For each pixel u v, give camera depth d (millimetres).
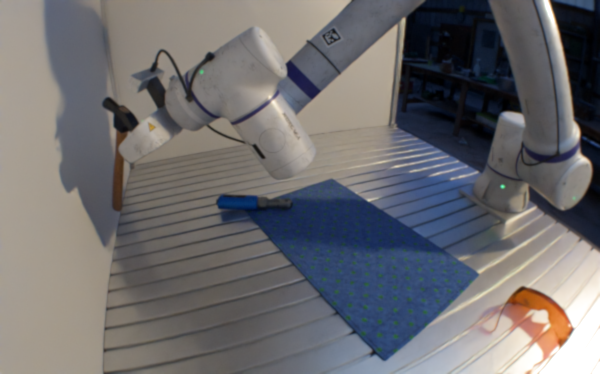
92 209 605
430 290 595
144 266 657
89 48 682
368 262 677
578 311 486
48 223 381
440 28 7430
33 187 349
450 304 563
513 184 790
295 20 1106
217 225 811
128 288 604
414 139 1388
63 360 302
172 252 705
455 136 3998
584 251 655
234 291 607
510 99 3039
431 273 638
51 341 291
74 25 547
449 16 7044
